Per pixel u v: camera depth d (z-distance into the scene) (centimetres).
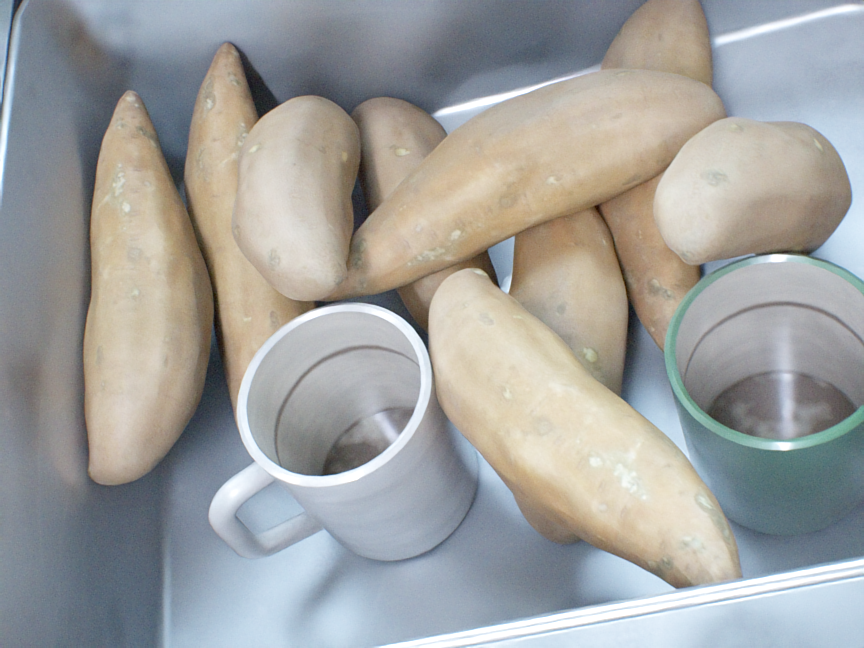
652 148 50.8
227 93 59.7
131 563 54.7
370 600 54.0
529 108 51.8
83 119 60.1
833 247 56.6
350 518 49.7
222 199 58.5
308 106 55.7
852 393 51.2
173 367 52.7
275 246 49.1
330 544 55.9
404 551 53.4
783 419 52.4
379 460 46.4
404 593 53.7
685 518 38.9
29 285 51.1
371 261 53.2
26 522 46.8
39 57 56.8
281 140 52.6
